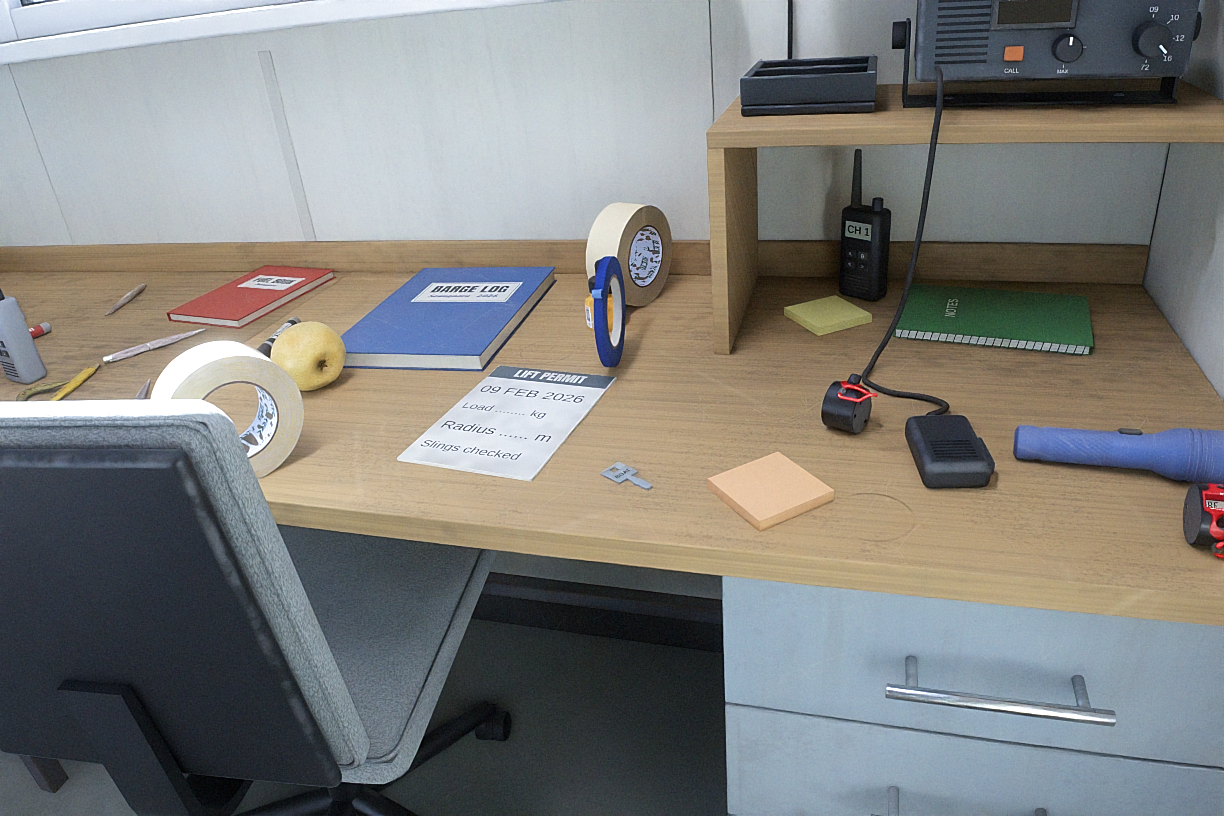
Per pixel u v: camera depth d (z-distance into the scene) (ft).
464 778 4.460
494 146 3.956
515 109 3.840
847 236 3.433
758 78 2.875
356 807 3.926
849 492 2.325
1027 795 2.385
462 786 4.416
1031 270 3.511
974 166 3.417
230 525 2.097
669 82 3.595
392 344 3.359
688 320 3.486
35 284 4.900
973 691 2.253
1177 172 3.080
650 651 5.168
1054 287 3.464
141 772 2.594
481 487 2.516
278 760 2.544
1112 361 2.852
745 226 3.376
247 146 4.324
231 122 4.281
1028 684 2.191
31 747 2.744
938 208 3.538
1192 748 2.145
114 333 4.001
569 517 2.342
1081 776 2.295
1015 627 2.115
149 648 2.306
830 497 2.288
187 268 4.778
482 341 3.302
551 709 4.832
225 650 2.258
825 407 2.565
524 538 2.334
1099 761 2.252
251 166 4.377
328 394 3.175
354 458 2.734
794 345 3.186
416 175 4.140
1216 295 2.680
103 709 2.448
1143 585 1.892
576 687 4.964
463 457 2.656
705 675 4.956
